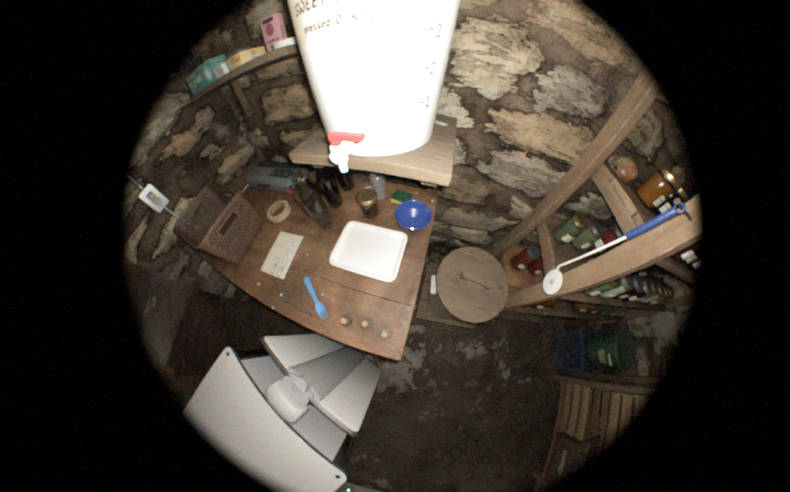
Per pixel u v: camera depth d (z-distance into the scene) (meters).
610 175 0.266
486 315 0.552
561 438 0.435
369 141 0.256
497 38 0.218
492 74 0.303
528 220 0.636
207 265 0.534
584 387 0.542
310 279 0.460
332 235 0.547
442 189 0.734
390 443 0.611
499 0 0.140
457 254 0.682
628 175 0.237
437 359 0.947
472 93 0.373
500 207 0.747
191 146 0.337
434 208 0.638
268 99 0.435
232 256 0.417
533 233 0.807
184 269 0.404
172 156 0.269
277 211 0.589
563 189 0.433
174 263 0.351
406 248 0.540
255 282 0.428
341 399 0.294
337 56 0.131
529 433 0.594
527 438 0.572
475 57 0.276
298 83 0.401
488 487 0.367
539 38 0.182
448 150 0.315
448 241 1.147
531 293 0.506
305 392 0.235
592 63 0.162
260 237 0.519
